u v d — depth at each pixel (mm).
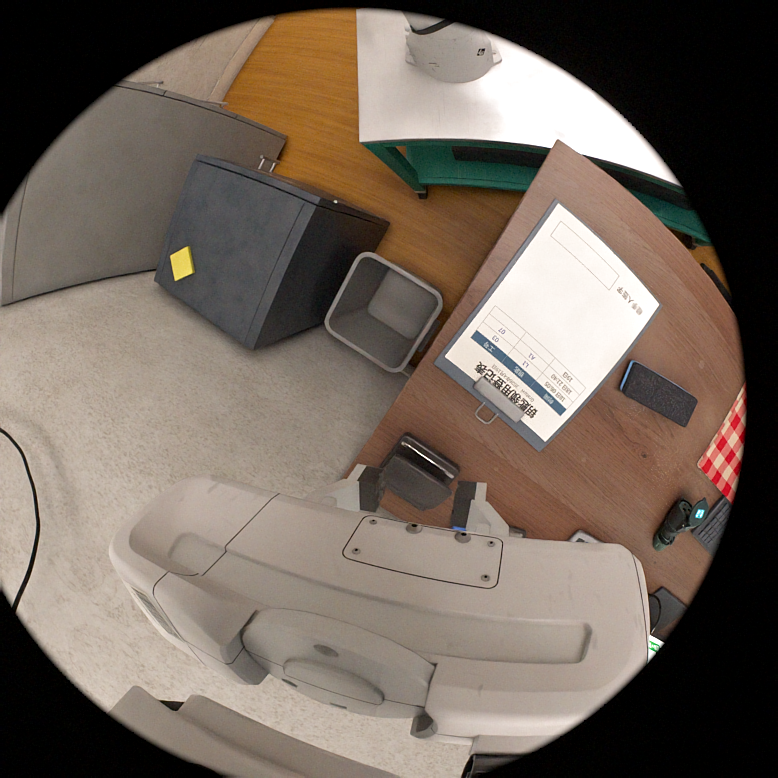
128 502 425
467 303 469
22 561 255
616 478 462
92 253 711
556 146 324
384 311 1249
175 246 814
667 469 413
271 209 686
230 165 675
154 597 81
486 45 301
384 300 1233
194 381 701
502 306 447
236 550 111
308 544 115
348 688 71
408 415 567
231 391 735
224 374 768
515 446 517
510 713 51
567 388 450
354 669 69
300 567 105
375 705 72
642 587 73
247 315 809
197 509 131
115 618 289
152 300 860
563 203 358
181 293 862
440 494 517
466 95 417
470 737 56
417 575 99
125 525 109
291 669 77
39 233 504
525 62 334
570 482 499
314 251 788
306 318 1028
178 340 781
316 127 1050
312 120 1041
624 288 362
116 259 810
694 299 311
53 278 629
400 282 1187
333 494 156
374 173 1065
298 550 112
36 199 434
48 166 403
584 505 501
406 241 1130
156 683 253
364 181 1090
